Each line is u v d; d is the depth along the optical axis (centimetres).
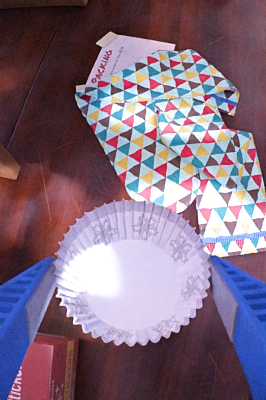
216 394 31.3
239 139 39.1
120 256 18.8
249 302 11.5
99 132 42.5
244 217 36.9
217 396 31.2
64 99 45.0
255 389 8.6
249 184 38.0
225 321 12.9
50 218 40.0
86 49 47.5
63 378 28.9
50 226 39.7
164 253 18.7
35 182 41.7
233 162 38.6
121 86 43.5
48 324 36.2
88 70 46.2
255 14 46.9
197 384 32.1
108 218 18.5
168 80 43.4
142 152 40.8
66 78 46.2
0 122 45.3
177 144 39.0
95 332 14.8
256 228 36.3
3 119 45.4
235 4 48.0
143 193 39.3
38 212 40.4
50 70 47.1
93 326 15.6
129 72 43.3
